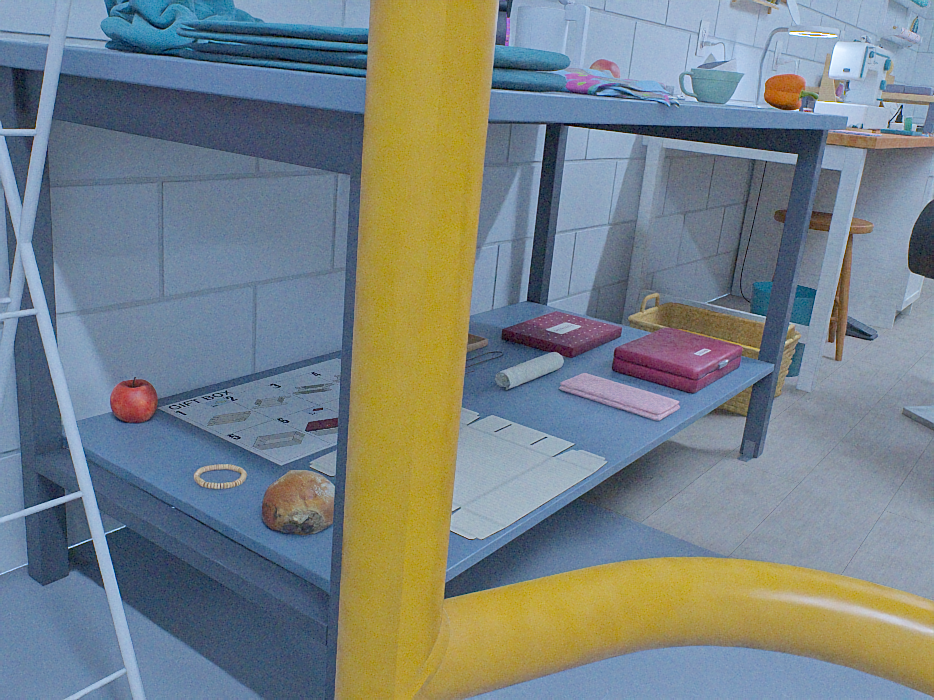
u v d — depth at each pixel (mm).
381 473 603
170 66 903
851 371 2883
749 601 787
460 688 686
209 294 1578
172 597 1364
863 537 1764
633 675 1283
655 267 3150
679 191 3156
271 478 1253
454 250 563
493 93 851
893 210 3411
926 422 2429
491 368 1816
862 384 2756
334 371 1710
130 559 1455
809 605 784
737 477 1990
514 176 2275
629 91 1155
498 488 1283
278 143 888
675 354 1846
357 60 802
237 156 1552
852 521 1829
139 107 1013
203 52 941
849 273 2931
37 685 1153
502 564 1544
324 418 1480
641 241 2860
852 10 4317
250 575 1047
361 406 599
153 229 1452
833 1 4042
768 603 786
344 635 660
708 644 801
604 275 2836
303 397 1564
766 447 2179
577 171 2531
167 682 1181
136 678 1017
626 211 2851
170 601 1354
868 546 1730
